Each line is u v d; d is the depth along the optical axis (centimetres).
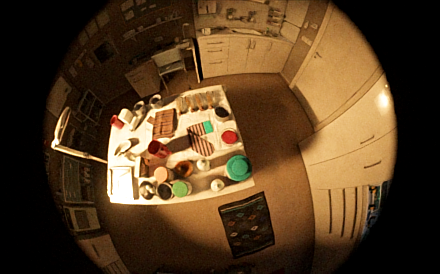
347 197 45.6
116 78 139.6
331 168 75.8
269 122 154.2
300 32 88.7
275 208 110.3
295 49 123.6
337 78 72.8
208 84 182.1
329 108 106.4
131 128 58.3
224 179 51.7
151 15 66.7
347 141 53.5
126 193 46.0
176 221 104.8
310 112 150.8
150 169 52.7
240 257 83.5
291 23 87.0
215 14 92.5
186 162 52.2
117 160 53.4
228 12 95.8
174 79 191.0
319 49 77.2
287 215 104.8
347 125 51.5
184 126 62.0
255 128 150.3
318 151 96.4
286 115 159.7
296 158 133.7
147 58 111.6
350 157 49.8
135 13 47.5
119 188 46.2
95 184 108.3
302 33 86.6
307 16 51.0
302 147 125.9
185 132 60.6
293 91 178.7
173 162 54.5
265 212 108.7
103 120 161.9
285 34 121.4
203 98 69.4
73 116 78.4
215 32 111.3
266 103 167.3
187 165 50.8
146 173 49.3
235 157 40.2
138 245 79.7
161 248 84.9
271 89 180.6
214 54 138.1
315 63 99.6
